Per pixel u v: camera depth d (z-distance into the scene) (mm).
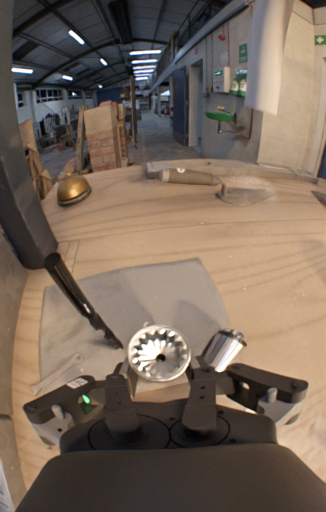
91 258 250
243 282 221
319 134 990
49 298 201
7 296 163
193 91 2563
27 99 4872
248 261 243
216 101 1712
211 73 1494
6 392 90
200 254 253
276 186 409
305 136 1116
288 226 297
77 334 173
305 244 265
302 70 571
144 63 10046
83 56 4376
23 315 180
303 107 882
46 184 1596
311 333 161
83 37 2643
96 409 74
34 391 111
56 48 2493
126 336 177
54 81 6336
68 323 181
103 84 15692
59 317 185
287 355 150
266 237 275
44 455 53
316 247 260
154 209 323
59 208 345
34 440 64
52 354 151
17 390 105
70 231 291
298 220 312
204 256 250
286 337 165
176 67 2862
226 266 238
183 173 283
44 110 7194
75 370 143
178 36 2007
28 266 225
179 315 194
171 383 143
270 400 53
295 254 250
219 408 55
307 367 132
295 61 519
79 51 3894
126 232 285
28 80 3796
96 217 313
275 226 295
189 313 195
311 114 913
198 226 291
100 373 146
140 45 5446
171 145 3618
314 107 825
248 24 402
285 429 85
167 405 63
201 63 1836
